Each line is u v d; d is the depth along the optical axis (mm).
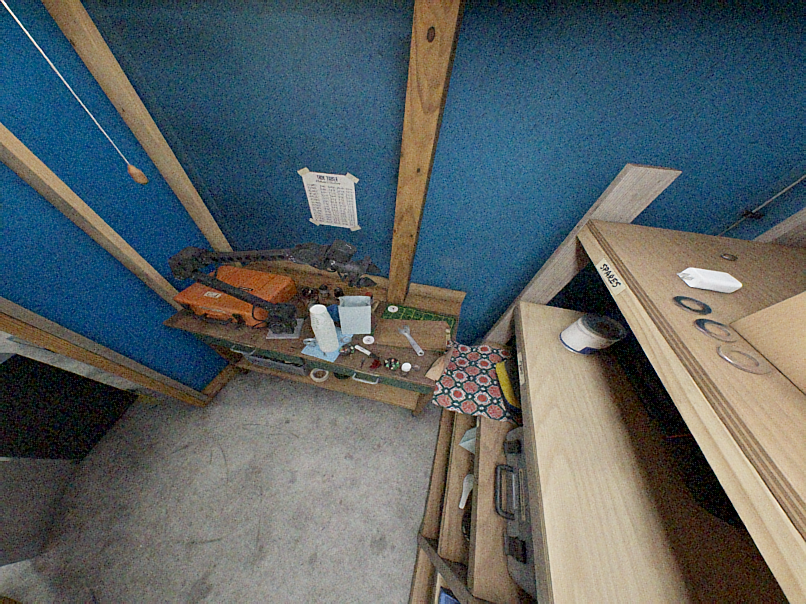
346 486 1345
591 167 759
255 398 1680
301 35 669
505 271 1163
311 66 717
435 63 561
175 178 1061
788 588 179
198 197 1151
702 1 495
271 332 1127
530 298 870
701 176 716
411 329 1180
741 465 222
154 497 1262
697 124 634
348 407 1673
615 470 496
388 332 1175
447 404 965
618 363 701
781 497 195
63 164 799
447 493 978
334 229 1195
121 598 1017
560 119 686
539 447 519
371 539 1195
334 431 1553
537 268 1107
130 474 1326
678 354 304
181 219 1197
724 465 233
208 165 1067
